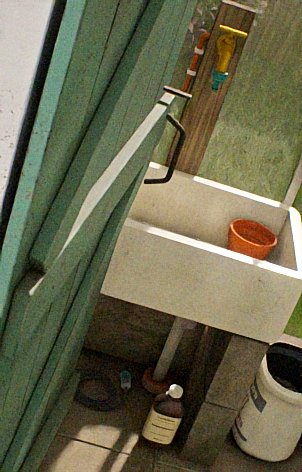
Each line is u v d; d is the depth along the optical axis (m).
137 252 1.958
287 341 2.532
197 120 2.196
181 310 2.027
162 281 1.992
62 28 0.786
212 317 2.031
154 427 2.254
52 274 1.036
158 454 2.282
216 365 2.153
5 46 0.799
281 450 2.338
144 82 1.329
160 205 2.287
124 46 1.040
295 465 2.407
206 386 2.196
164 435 2.264
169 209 2.291
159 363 2.483
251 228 2.271
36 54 0.801
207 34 2.097
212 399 2.187
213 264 1.960
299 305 2.508
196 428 2.231
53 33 0.873
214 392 2.168
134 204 2.291
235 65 2.116
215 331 2.309
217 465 2.313
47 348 1.417
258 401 2.320
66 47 0.794
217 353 2.188
